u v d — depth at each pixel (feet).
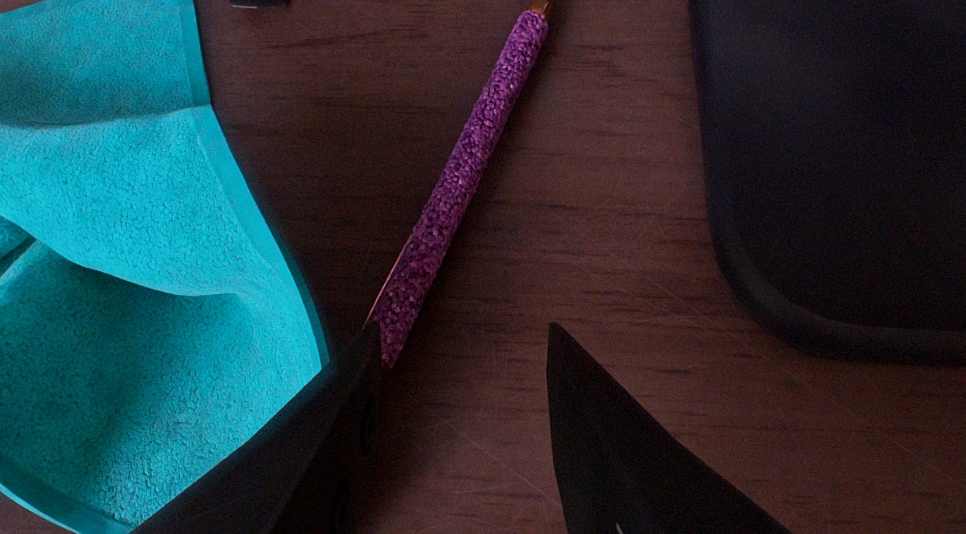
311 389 0.332
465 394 0.563
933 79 0.625
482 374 0.570
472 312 0.597
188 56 0.748
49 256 0.584
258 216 0.493
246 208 0.499
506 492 0.526
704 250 0.609
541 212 0.639
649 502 0.257
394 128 0.696
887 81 0.627
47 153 0.561
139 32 0.770
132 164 0.541
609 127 0.678
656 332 0.577
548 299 0.597
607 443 0.292
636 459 0.282
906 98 0.617
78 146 0.558
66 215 0.550
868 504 0.505
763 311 0.547
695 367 0.561
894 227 0.559
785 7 0.677
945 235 0.552
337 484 0.317
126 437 0.557
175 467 0.544
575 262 0.612
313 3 0.788
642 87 0.699
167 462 0.546
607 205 0.637
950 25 0.653
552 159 0.665
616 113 0.686
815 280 0.542
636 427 0.304
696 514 0.252
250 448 0.287
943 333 0.516
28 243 0.649
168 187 0.527
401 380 0.573
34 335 0.546
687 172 0.648
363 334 0.388
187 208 0.516
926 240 0.551
